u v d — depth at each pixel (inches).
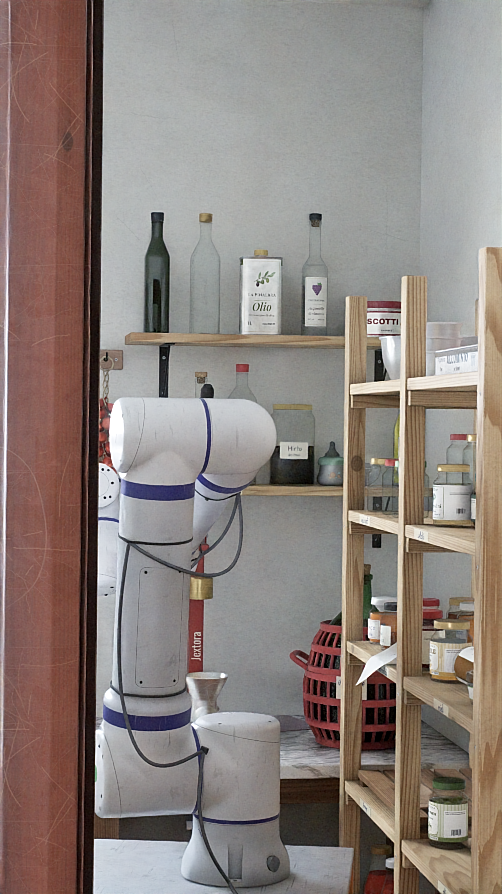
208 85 173.85
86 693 62.94
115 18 172.42
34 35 60.04
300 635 175.91
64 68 60.27
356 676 147.46
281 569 175.54
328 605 176.29
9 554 60.14
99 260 62.82
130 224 172.89
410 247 177.07
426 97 175.28
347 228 176.09
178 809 122.38
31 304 60.14
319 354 175.83
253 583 175.14
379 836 177.36
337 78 175.75
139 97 172.86
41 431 60.24
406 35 176.72
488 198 152.50
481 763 106.04
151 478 117.87
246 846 122.60
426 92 175.31
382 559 177.05
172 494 118.28
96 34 62.70
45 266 60.19
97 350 62.85
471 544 108.73
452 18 165.53
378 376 176.63
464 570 158.95
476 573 106.95
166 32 173.17
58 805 60.59
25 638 60.25
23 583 60.22
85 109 60.66
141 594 119.17
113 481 138.38
